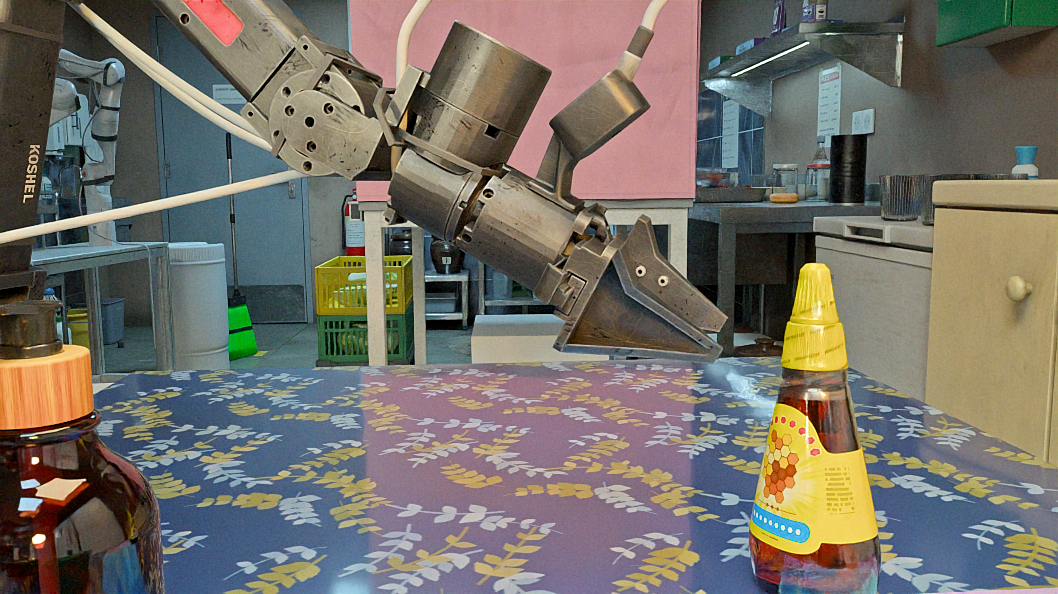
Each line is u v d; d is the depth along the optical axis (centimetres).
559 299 41.1
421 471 69.0
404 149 53.3
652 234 53.0
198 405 90.5
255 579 50.3
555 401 90.9
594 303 44.8
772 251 365.2
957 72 248.8
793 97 382.0
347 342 394.2
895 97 286.7
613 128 44.9
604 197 188.4
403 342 393.3
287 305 589.9
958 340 129.4
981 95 236.9
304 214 582.0
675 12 184.1
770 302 417.4
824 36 281.2
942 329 133.9
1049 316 108.2
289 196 580.2
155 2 50.4
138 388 98.5
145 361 467.1
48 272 284.7
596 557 52.9
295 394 95.0
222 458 72.8
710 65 406.3
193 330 411.8
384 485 65.9
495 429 80.7
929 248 144.7
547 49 184.0
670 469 69.0
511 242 47.0
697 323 51.6
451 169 47.2
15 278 58.4
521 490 64.6
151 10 560.6
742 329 341.2
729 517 59.0
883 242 161.5
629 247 52.6
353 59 53.0
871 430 79.3
